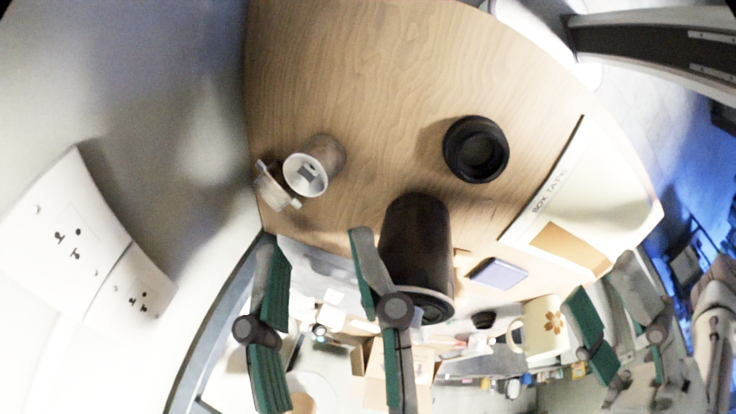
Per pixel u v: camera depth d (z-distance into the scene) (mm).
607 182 115
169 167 120
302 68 143
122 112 51
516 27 288
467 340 540
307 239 321
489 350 411
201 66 103
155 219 116
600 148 100
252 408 436
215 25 85
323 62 137
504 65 102
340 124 177
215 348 183
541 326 251
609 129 85
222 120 167
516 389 956
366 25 108
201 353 168
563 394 762
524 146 142
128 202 81
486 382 1030
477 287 310
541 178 155
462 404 1072
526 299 310
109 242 54
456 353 942
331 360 1238
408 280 126
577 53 229
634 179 89
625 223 126
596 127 91
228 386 283
